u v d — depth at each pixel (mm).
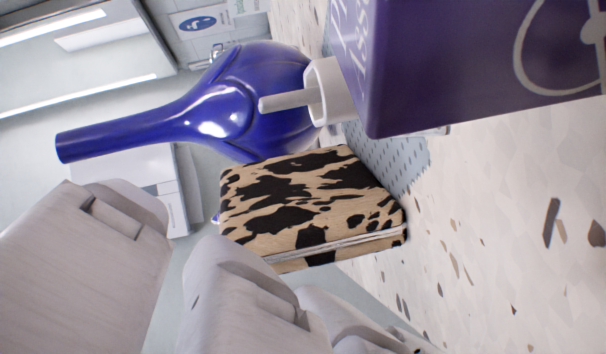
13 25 820
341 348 64
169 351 1433
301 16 440
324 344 51
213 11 1092
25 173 1428
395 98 51
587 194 96
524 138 119
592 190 94
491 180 143
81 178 1322
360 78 53
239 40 1131
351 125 327
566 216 106
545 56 50
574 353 109
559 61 52
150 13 1037
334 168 305
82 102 1460
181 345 51
